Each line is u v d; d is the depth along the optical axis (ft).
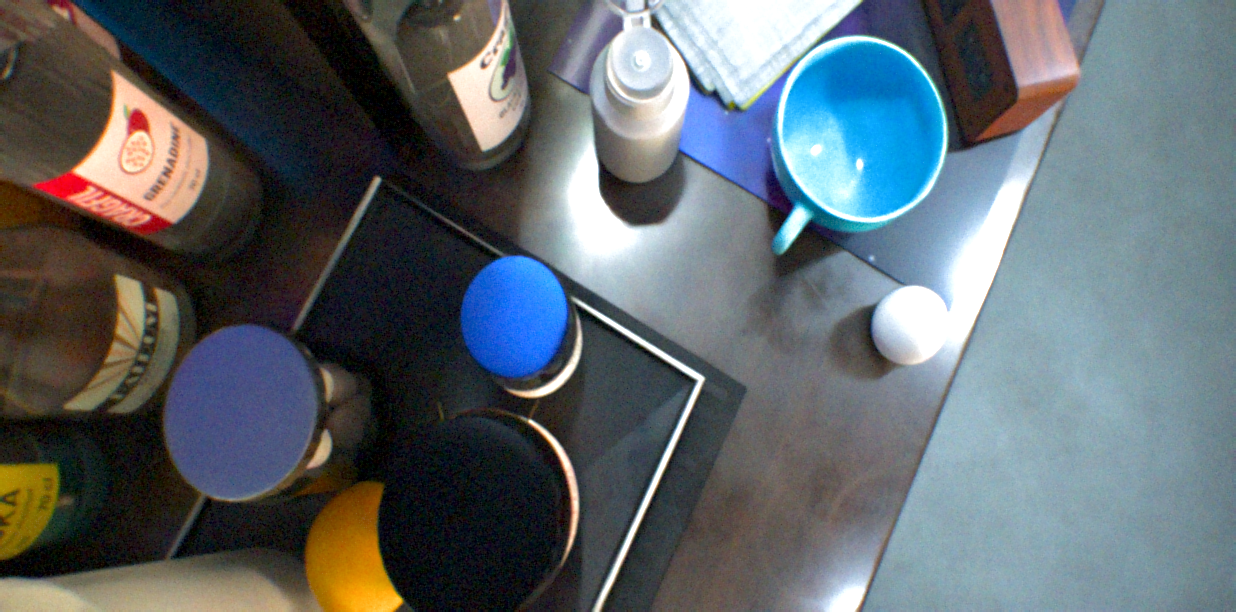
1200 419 4.926
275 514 1.492
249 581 1.231
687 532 1.530
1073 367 4.969
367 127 1.655
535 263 1.247
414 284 1.566
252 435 1.119
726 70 1.634
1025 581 4.756
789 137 1.593
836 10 1.676
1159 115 5.248
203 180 1.390
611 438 1.522
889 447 1.561
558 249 1.617
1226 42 5.340
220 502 1.495
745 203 1.638
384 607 1.308
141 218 1.315
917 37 1.695
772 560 1.523
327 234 1.617
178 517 1.524
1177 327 5.018
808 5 1.661
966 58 1.581
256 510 1.493
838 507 1.541
